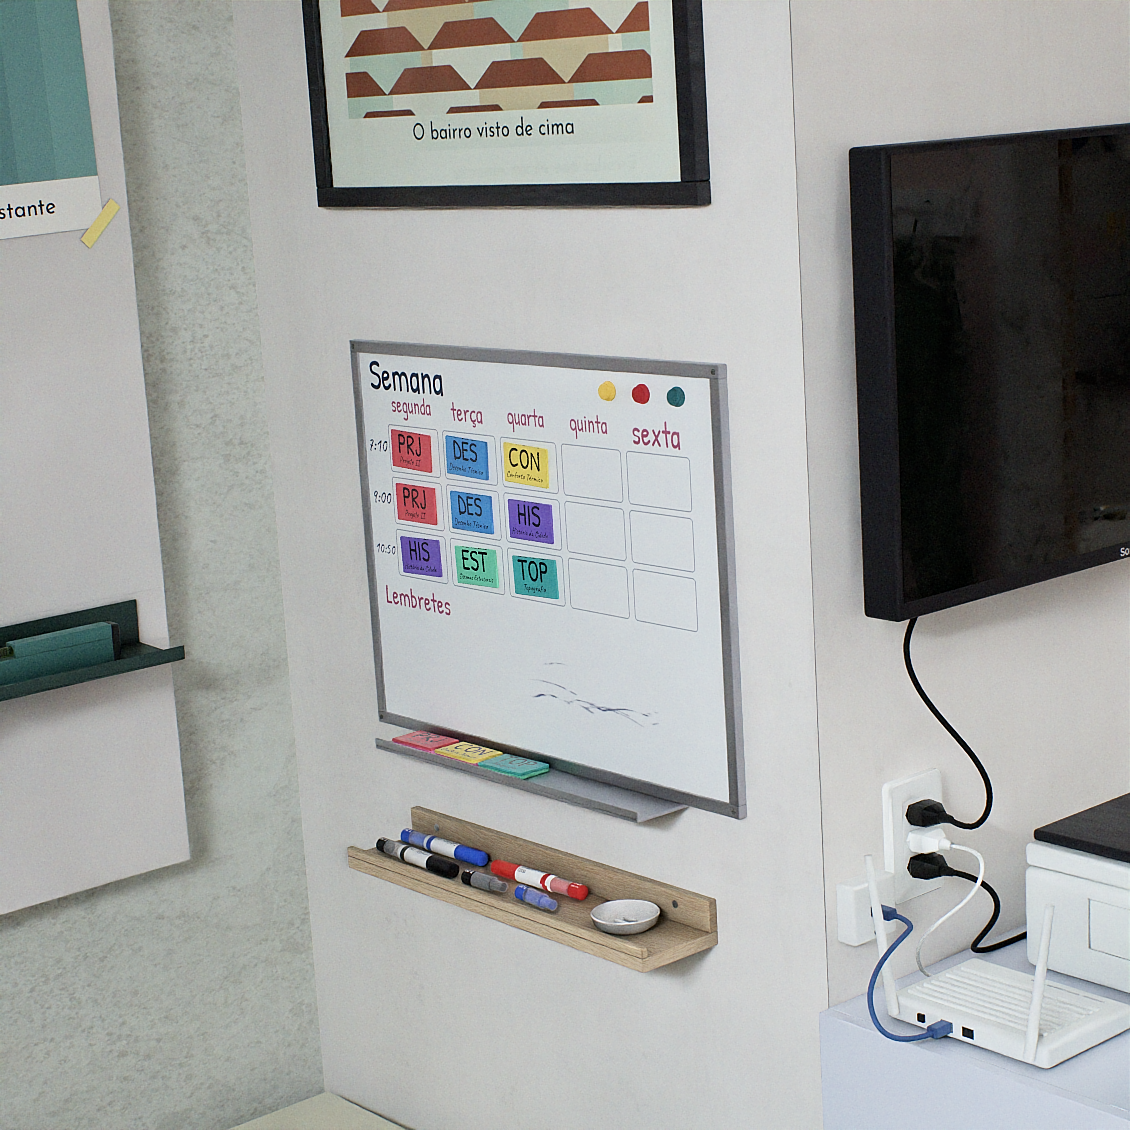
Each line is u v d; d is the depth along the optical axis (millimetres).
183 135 2707
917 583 2156
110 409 2617
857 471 2196
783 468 2175
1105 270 2288
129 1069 2803
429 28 2442
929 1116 2151
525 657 2509
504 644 2533
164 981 2821
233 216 2764
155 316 2710
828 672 2201
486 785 2618
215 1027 2878
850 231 2153
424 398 2565
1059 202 2229
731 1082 2386
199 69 2711
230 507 2807
